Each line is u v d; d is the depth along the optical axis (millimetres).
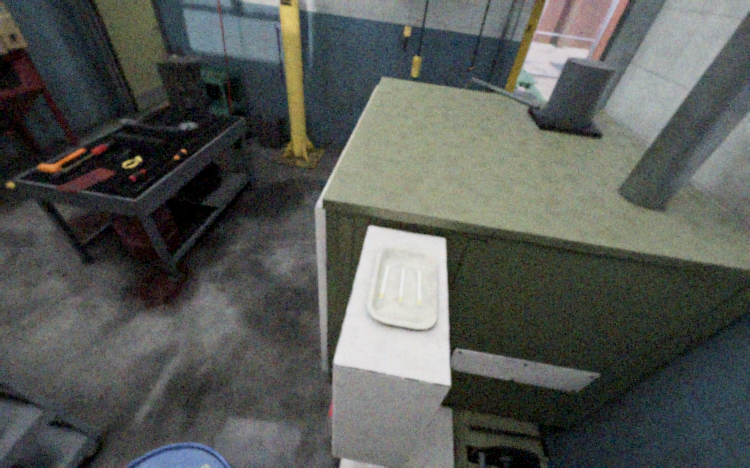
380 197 755
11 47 2789
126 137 2372
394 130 1070
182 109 2759
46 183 2026
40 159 3560
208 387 1928
